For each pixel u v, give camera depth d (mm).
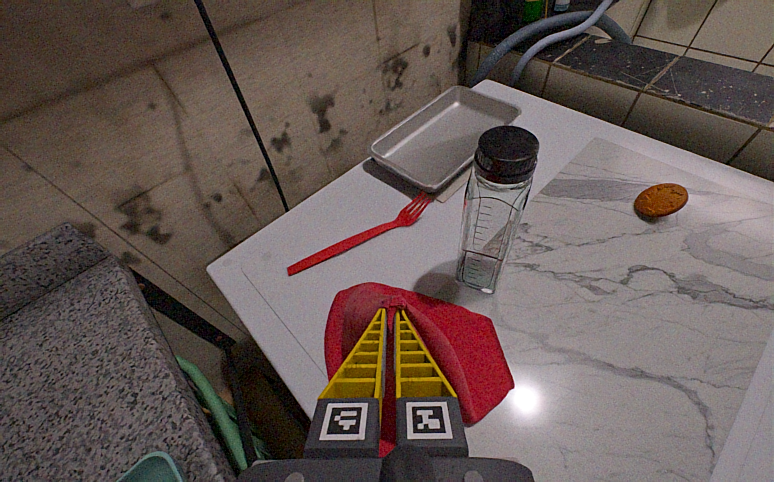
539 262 373
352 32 473
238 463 420
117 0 295
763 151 438
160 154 386
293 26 412
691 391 283
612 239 382
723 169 436
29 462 271
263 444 615
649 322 321
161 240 444
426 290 367
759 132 430
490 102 531
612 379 294
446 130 531
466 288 361
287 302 374
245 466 416
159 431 276
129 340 330
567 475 256
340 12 445
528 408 286
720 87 478
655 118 505
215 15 351
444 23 591
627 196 419
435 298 350
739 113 439
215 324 602
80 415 290
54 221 351
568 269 364
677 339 309
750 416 270
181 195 429
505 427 279
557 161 473
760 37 749
